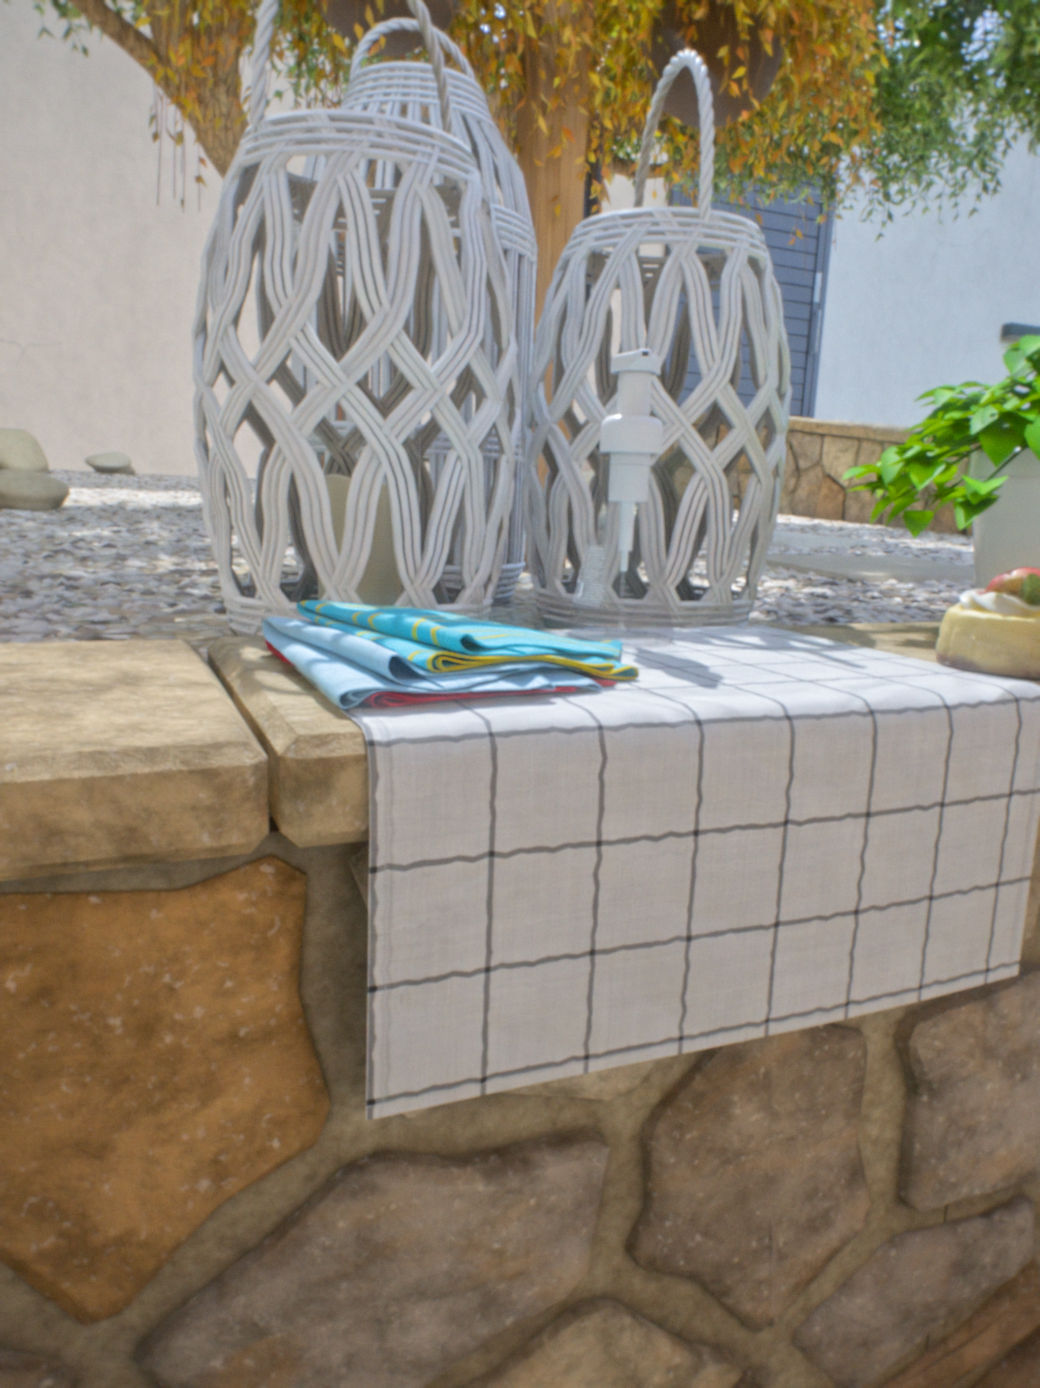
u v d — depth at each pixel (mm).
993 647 610
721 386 857
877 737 518
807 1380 669
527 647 500
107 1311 442
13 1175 408
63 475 4161
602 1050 485
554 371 1037
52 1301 433
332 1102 473
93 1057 413
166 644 619
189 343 4958
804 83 1579
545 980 463
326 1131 475
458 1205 500
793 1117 597
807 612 1206
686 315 1056
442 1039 446
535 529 956
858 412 6778
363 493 725
